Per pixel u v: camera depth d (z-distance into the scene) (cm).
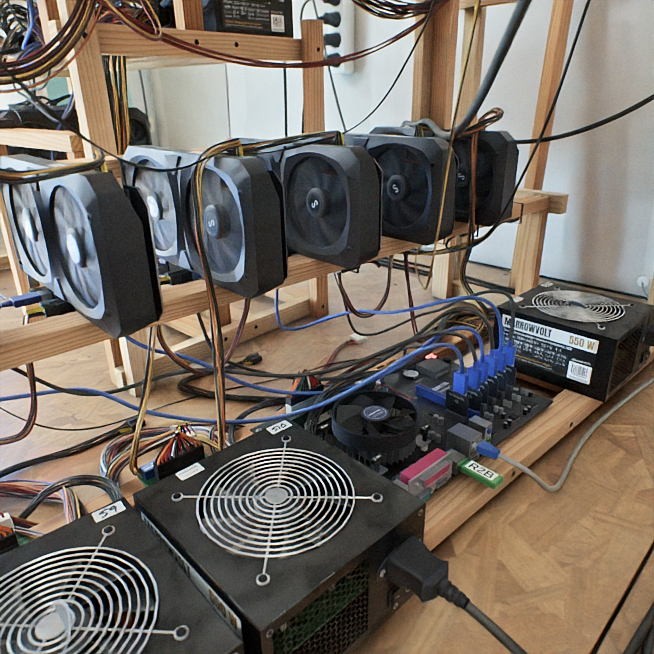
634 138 102.6
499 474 55.7
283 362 87.2
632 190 105.4
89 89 62.7
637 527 53.1
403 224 66.0
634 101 100.8
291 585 33.3
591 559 49.6
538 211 90.7
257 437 47.7
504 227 126.2
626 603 45.3
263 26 86.4
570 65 106.6
